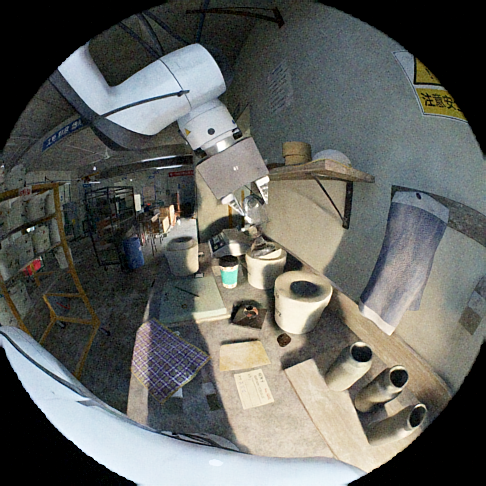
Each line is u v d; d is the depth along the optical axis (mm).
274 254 664
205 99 131
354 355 261
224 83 114
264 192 310
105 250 2164
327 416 177
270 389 288
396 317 240
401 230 233
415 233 199
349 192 434
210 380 307
